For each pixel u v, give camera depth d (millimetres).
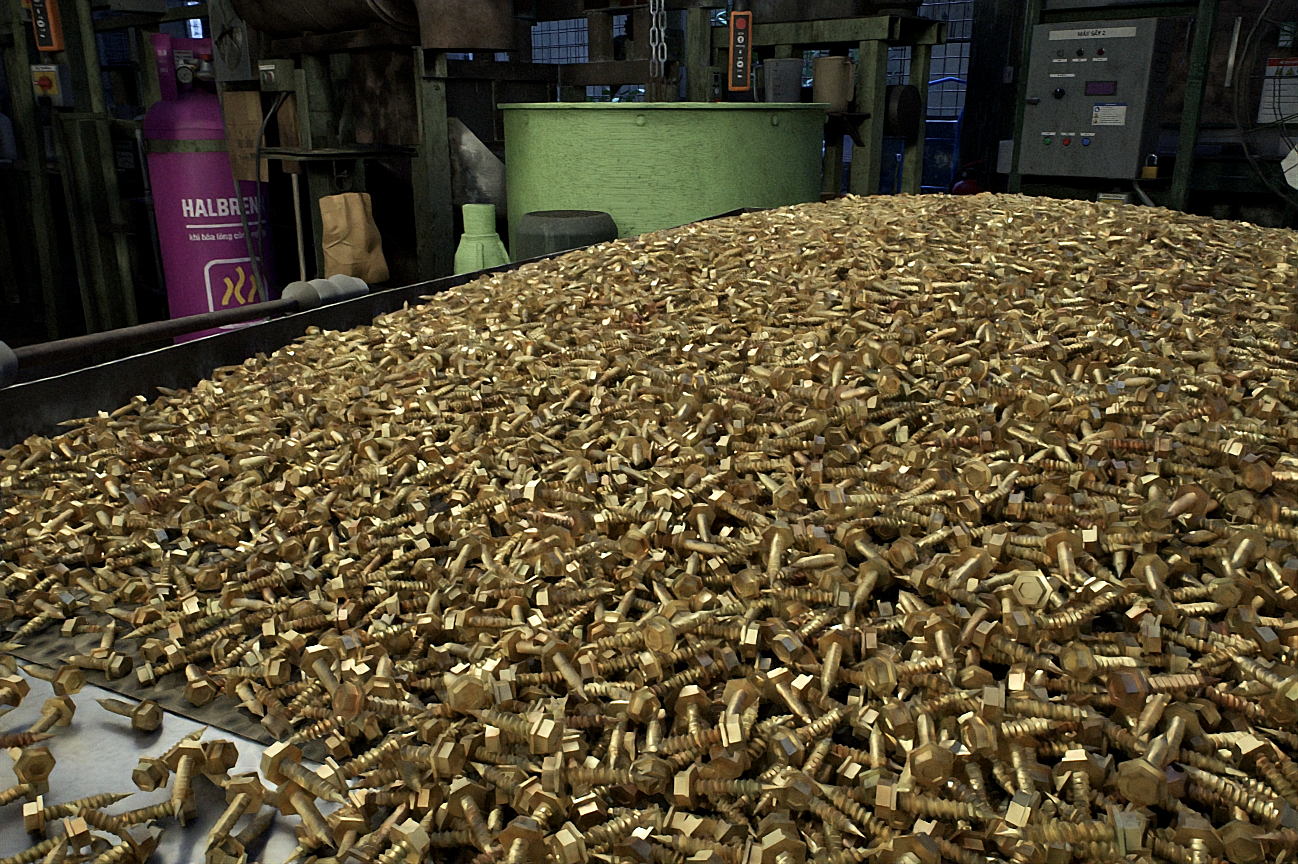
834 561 376
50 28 3351
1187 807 261
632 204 2150
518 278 920
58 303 4584
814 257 806
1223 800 264
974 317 604
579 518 382
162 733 356
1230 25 5014
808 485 435
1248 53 4990
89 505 518
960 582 320
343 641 354
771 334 669
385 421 604
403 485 502
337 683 327
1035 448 449
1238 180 4743
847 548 386
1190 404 490
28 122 4202
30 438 626
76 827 284
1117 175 3547
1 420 630
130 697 378
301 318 850
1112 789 274
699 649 330
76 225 3980
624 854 262
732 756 273
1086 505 397
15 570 460
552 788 266
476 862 264
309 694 337
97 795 324
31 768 312
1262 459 417
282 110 2899
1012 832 228
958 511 390
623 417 561
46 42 3365
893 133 3926
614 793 292
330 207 2560
